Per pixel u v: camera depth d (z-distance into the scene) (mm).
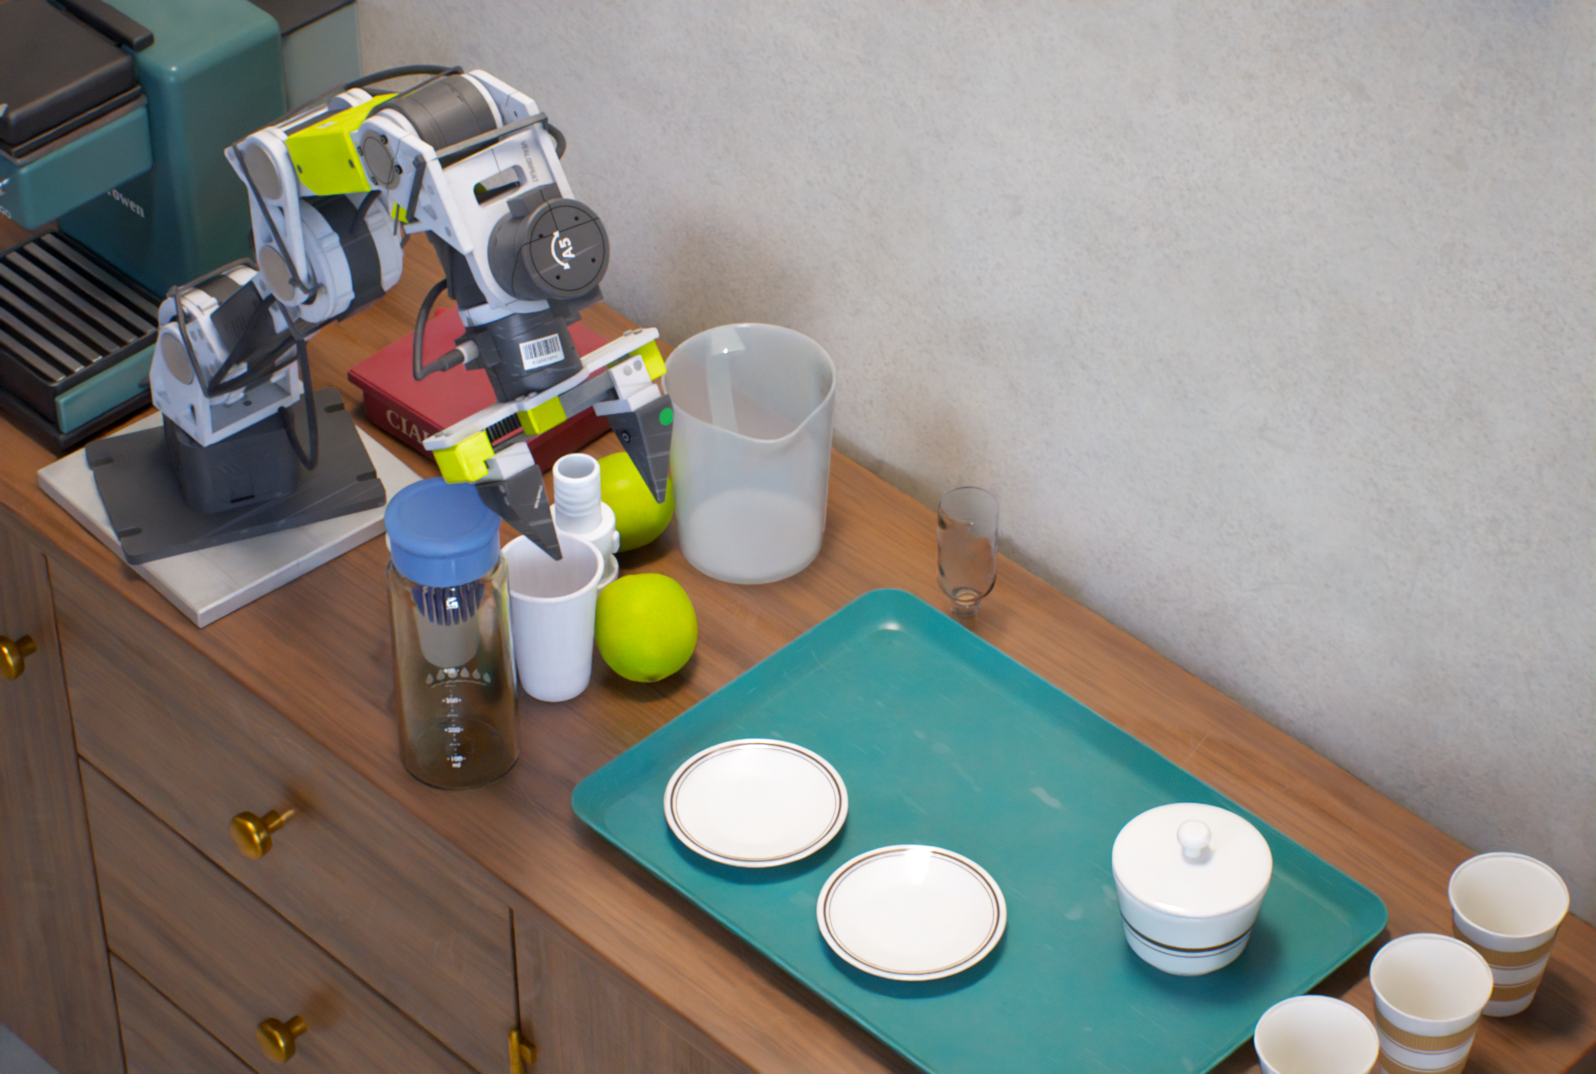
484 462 2414
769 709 2687
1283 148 2454
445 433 2399
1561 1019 2485
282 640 2743
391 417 2891
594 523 2729
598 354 2470
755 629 2752
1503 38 2284
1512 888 2489
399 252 2574
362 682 2712
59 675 2939
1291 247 2490
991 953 2521
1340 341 2498
